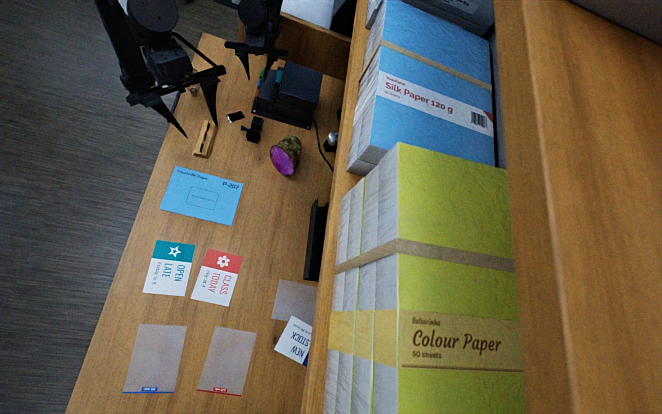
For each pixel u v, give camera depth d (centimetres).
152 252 85.3
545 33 17.5
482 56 56.3
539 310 12.9
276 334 88.8
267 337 87.9
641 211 15.3
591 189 14.6
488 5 55.0
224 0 129.4
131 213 168.3
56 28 185.3
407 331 26.8
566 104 16.1
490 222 33.3
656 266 14.4
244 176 99.8
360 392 30.6
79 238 157.6
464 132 49.1
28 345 139.7
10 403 132.5
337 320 40.1
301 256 97.8
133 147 178.8
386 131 44.3
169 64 45.6
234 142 102.1
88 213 162.1
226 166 98.9
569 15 19.0
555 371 11.8
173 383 78.1
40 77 174.5
